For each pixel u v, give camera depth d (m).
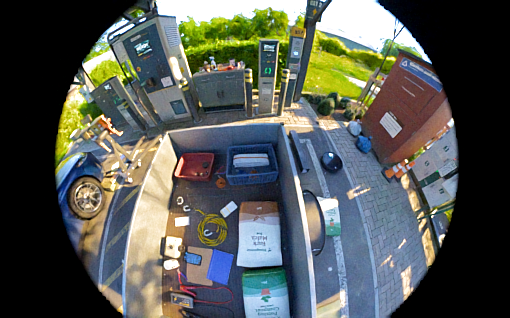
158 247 0.633
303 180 1.491
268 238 0.680
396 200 1.236
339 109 2.568
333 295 0.719
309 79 3.459
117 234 0.947
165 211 0.810
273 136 1.030
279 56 2.325
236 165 1.083
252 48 2.099
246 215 0.764
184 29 6.152
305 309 0.335
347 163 1.642
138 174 1.506
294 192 0.653
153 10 0.545
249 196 0.956
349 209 1.248
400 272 0.646
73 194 0.608
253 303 0.452
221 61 2.277
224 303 0.505
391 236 0.960
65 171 0.555
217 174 1.065
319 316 0.598
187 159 1.117
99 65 3.056
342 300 0.664
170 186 0.923
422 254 0.647
